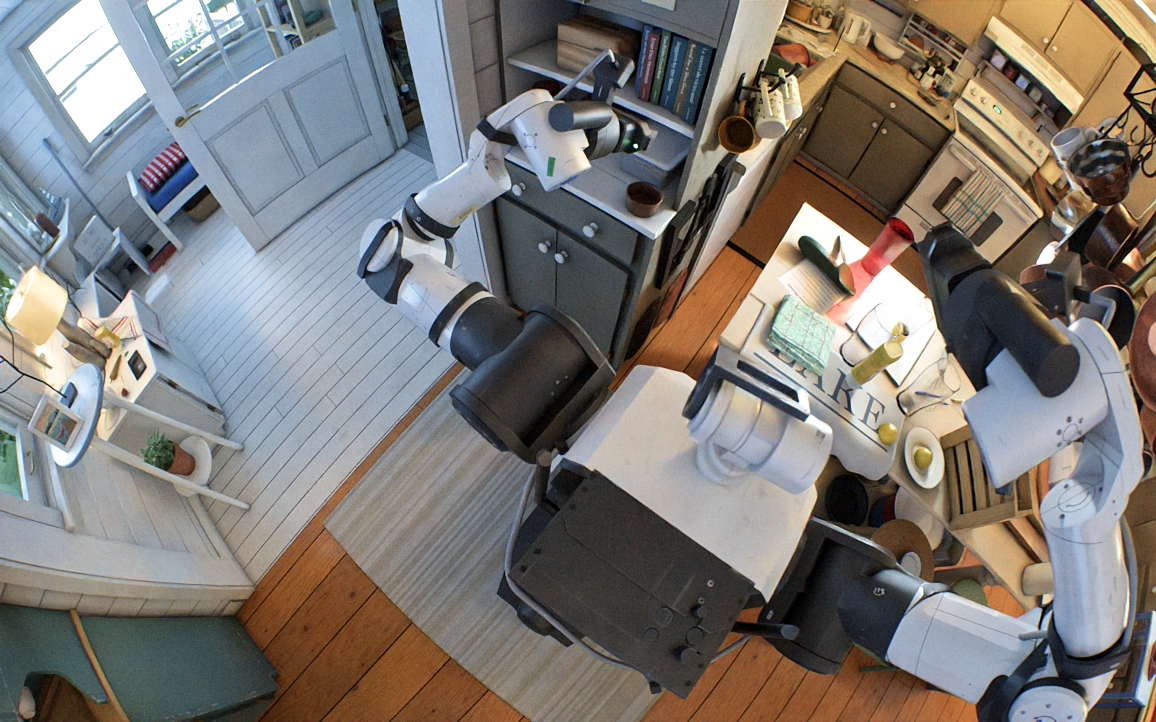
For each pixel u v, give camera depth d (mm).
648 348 1849
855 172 2256
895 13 1549
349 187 2270
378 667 1280
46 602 431
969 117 1609
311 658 1265
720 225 1498
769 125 743
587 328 1536
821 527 390
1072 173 285
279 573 1395
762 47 697
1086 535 113
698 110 758
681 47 663
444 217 526
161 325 1448
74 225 1519
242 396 1703
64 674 354
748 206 1895
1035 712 111
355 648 1303
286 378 1748
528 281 1568
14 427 585
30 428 522
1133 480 87
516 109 437
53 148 1078
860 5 1689
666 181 1013
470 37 797
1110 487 102
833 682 1249
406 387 1748
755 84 812
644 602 335
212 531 1390
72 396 708
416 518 1524
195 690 764
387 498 1549
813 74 1448
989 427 170
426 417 1691
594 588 339
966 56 1391
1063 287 174
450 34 734
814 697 1229
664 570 348
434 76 857
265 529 1464
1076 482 143
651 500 377
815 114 2007
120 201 1796
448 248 606
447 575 1442
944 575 1032
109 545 730
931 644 238
